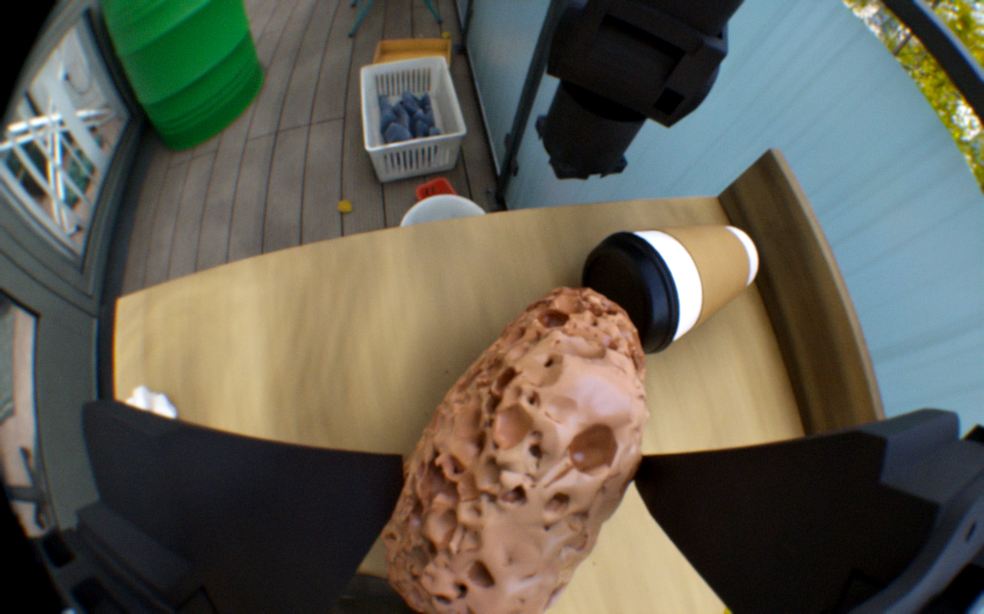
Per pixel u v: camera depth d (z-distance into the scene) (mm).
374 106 1190
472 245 213
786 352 254
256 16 1174
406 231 203
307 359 163
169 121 714
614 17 130
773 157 230
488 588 64
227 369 144
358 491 66
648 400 214
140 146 776
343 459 62
